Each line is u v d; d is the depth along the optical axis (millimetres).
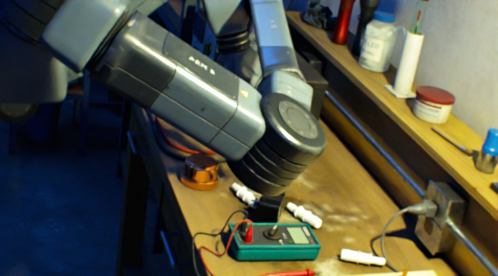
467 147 1547
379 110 1775
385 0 2100
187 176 1582
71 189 3296
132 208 2378
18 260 2741
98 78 911
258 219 1476
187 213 1488
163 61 902
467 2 1720
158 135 1796
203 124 948
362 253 1412
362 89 1813
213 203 1542
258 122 948
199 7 1594
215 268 1329
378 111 1780
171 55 914
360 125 1817
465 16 1728
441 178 1516
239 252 1349
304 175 1730
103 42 883
